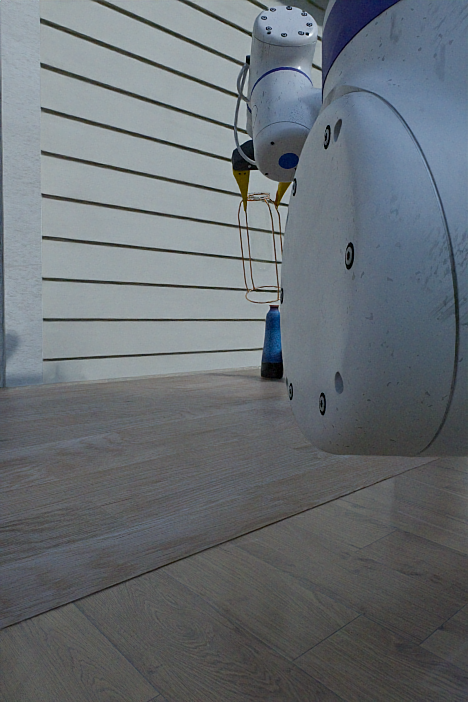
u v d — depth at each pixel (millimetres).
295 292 256
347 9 221
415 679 270
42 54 1212
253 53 783
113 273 1381
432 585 363
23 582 351
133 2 1352
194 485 548
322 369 203
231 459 644
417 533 446
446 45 182
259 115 741
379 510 495
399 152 162
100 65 1310
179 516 467
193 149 1525
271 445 714
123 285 1412
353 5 216
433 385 169
